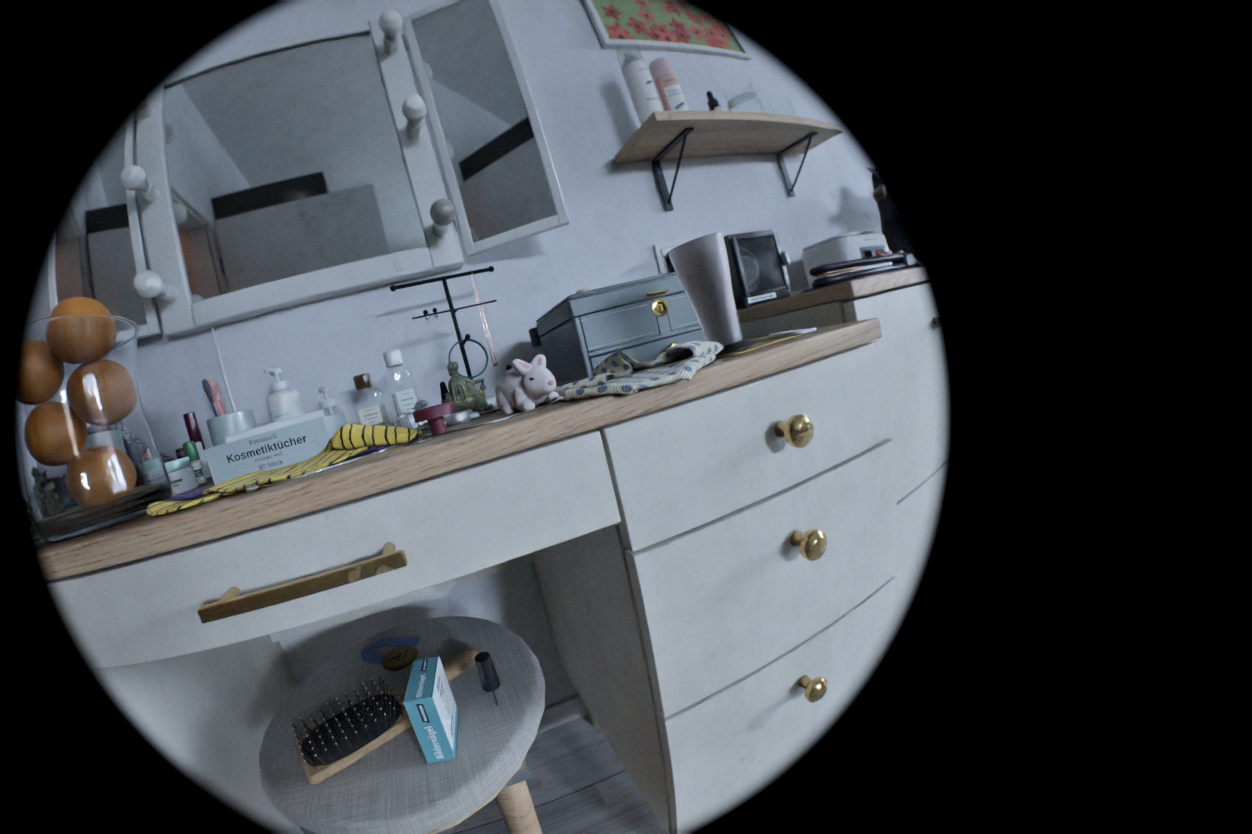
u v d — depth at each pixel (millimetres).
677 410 363
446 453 322
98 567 276
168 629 291
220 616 266
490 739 358
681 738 381
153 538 284
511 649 489
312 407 746
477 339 796
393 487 316
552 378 381
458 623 578
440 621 596
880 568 428
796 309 537
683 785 386
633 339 539
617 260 843
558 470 344
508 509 338
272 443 503
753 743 402
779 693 404
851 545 413
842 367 400
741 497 379
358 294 754
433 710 336
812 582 403
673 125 702
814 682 386
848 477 407
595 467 350
